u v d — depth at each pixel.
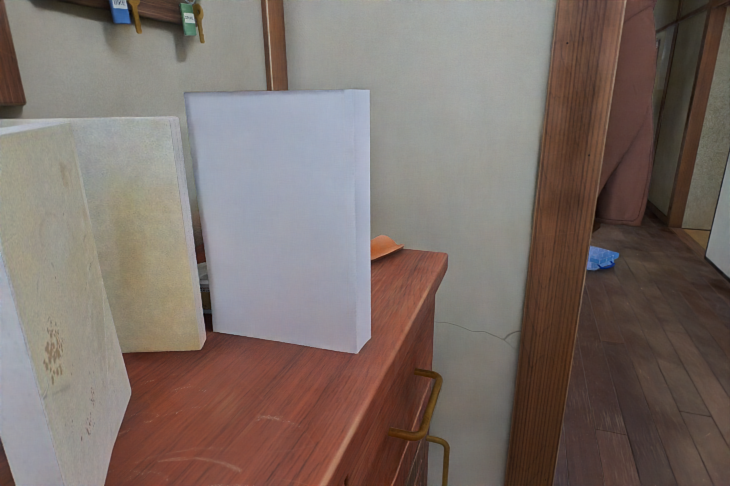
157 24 0.619
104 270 0.399
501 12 0.773
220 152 0.398
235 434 0.320
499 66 0.798
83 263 0.290
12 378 0.194
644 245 3.497
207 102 0.387
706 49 3.519
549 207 0.827
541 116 0.799
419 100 0.861
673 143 4.082
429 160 0.888
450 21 0.803
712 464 1.422
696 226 3.904
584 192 0.800
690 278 2.859
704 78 3.576
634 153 1.158
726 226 2.896
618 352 2.050
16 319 0.188
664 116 4.436
